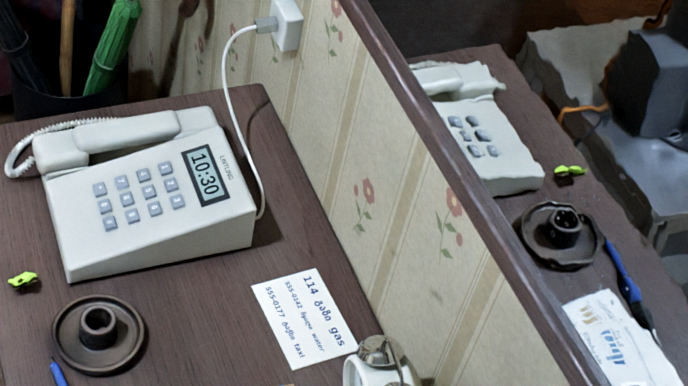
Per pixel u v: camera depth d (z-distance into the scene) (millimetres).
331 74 1100
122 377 1018
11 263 1106
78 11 2115
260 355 1044
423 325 979
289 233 1156
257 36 1321
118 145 1165
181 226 1084
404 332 1025
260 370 1032
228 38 1447
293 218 1172
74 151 1155
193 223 1084
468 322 890
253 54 1349
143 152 1158
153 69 1957
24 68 1732
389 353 905
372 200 1049
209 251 1116
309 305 1089
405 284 1004
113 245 1080
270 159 1233
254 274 1114
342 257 1137
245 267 1120
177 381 1018
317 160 1183
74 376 1016
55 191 1139
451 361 934
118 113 1273
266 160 1232
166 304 1081
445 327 935
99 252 1077
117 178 1133
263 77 1324
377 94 995
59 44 1887
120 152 1195
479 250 851
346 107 1075
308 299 1094
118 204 1115
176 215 1094
